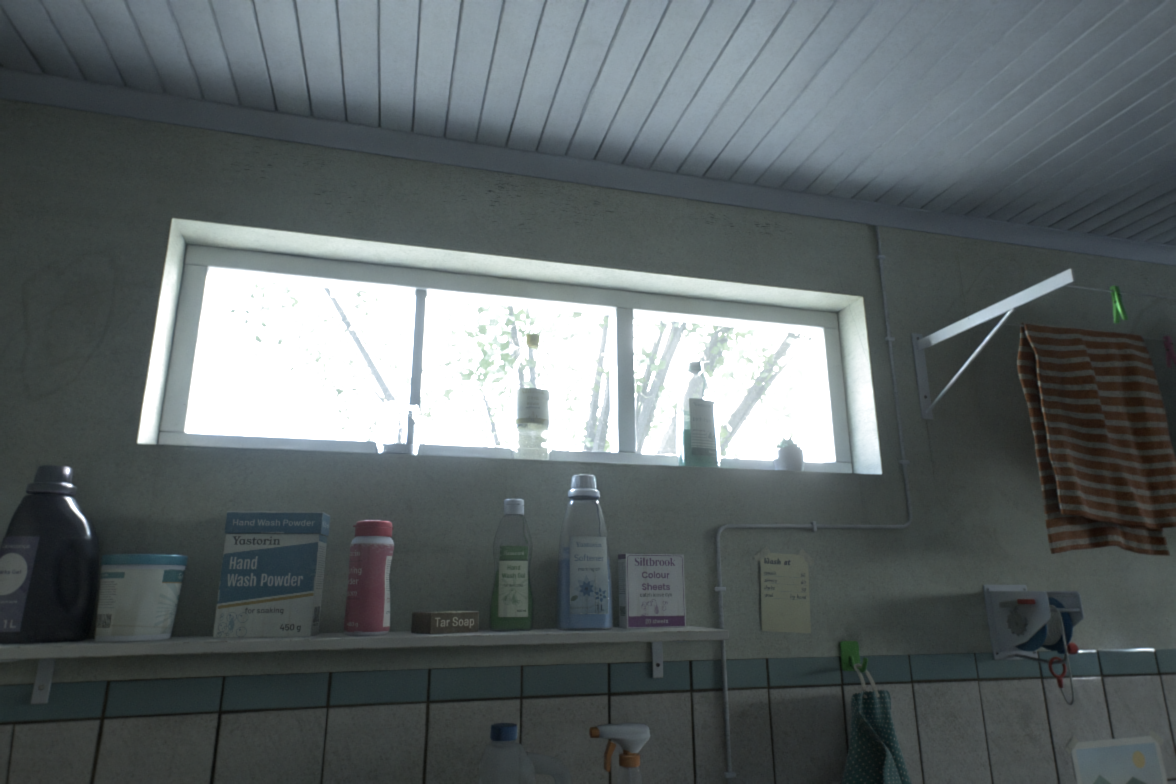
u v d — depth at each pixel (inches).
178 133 53.11
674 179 62.32
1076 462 58.30
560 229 59.35
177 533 46.70
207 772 43.98
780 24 46.02
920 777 55.75
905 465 62.02
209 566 46.71
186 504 47.24
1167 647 64.82
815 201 65.85
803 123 55.62
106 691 43.71
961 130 56.69
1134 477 58.98
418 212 56.48
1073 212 69.25
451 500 51.69
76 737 42.77
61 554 41.75
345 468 50.34
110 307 48.98
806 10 44.88
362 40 47.07
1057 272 72.73
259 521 44.68
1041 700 60.16
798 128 56.21
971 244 70.68
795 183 63.72
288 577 44.15
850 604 57.84
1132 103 53.79
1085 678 61.83
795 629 56.01
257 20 45.85
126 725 43.51
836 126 56.02
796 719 54.32
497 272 60.28
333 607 47.99
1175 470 59.63
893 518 60.80
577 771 49.42
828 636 56.66
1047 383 59.44
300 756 45.42
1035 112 54.62
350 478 50.26
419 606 49.37
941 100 53.21
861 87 51.74
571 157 59.62
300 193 54.38
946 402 65.24
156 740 43.71
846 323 67.84
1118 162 61.13
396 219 55.86
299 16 45.19
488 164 58.72
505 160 58.91
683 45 47.62
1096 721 61.05
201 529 47.12
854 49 48.15
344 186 55.42
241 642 40.55
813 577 57.58
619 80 50.80
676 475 56.68
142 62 49.05
